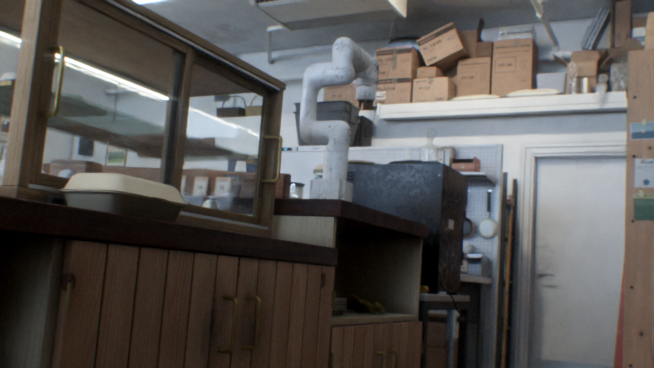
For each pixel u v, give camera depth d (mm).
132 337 1244
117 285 1211
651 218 3460
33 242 1135
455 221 3048
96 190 1263
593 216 6039
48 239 1120
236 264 1529
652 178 3485
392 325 2339
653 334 3382
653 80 3550
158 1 7284
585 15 6840
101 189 1253
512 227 6265
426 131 6799
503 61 6656
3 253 1164
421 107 6656
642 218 3479
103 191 1250
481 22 7029
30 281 1125
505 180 5970
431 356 4066
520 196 6288
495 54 6705
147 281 1278
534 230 6251
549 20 7031
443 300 2817
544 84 6695
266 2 6531
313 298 1842
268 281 1645
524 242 6200
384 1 6232
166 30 1614
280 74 8506
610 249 5937
